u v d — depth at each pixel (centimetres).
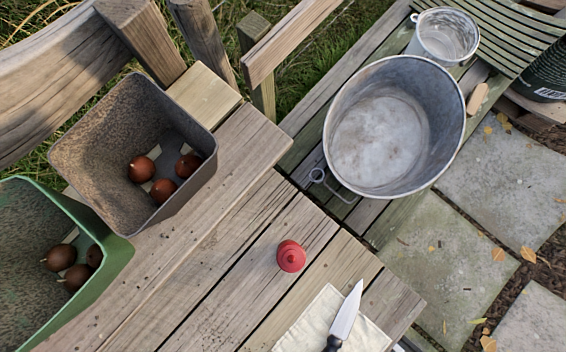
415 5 117.3
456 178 157.2
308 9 52.3
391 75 99.7
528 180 156.8
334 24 176.8
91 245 35.1
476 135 162.2
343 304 65.5
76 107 37.6
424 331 141.5
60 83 33.5
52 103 34.5
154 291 36.6
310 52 172.6
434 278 146.5
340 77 115.6
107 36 34.1
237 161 39.8
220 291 67.3
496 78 115.5
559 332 142.5
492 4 116.9
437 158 92.0
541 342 141.4
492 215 152.9
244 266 68.4
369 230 103.3
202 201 38.7
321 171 106.8
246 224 70.5
